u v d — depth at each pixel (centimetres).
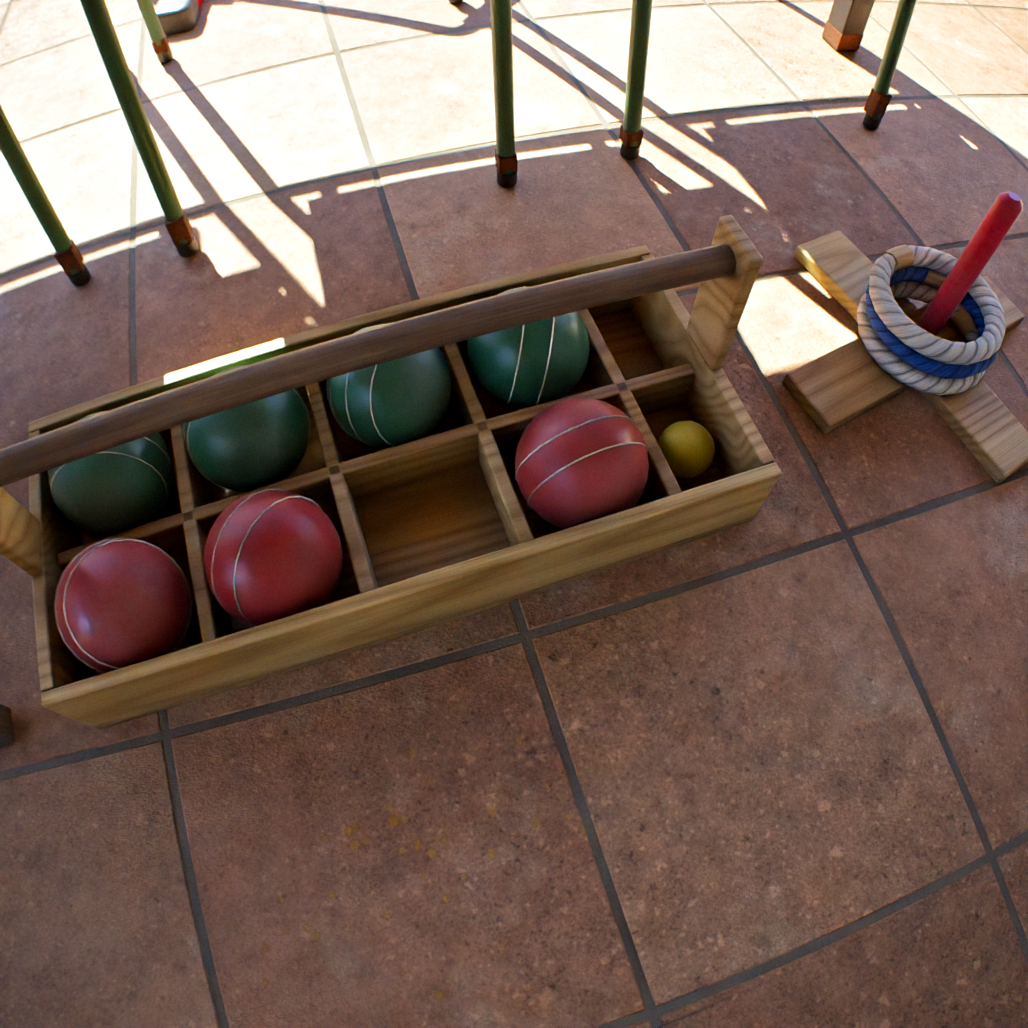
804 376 69.4
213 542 51.7
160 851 51.8
